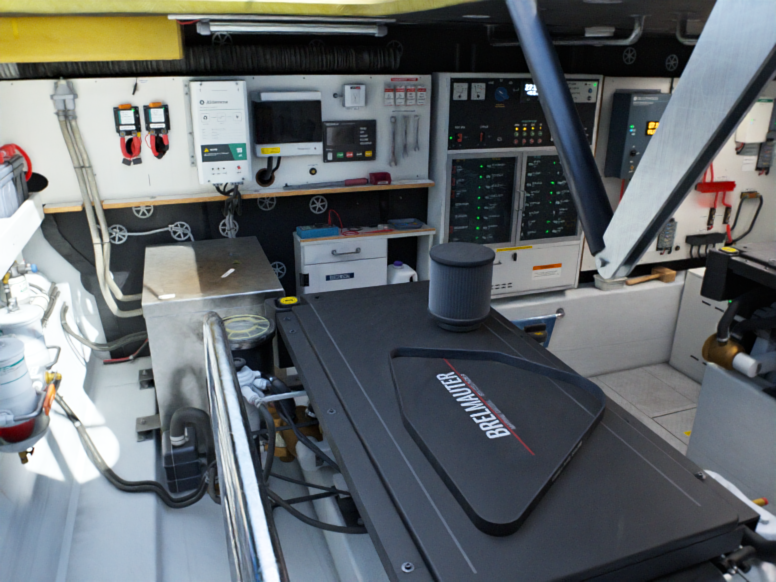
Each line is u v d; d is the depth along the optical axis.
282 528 1.871
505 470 1.062
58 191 2.260
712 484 1.049
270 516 0.515
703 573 0.938
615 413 1.236
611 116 2.934
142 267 2.568
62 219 2.399
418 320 1.662
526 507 0.936
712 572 0.940
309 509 1.965
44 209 2.193
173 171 2.374
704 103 0.622
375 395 1.295
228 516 1.375
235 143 2.213
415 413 1.231
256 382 1.572
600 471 1.059
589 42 1.718
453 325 1.584
